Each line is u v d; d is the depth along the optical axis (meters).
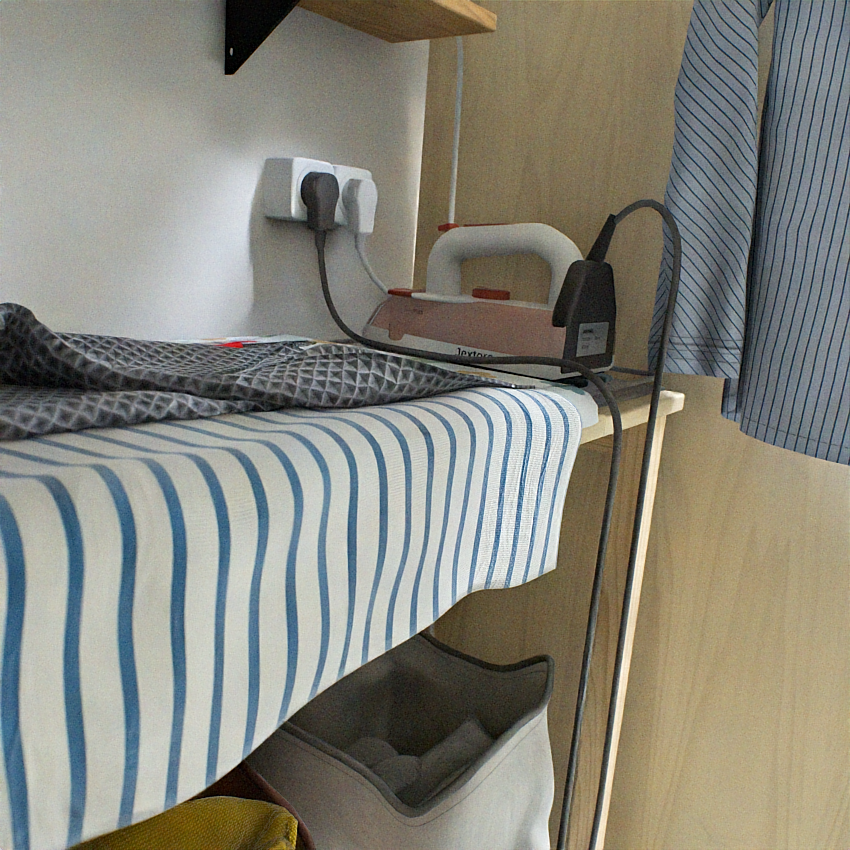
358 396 0.472
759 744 0.854
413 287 1.052
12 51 0.616
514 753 0.769
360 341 0.790
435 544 0.465
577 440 0.568
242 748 0.355
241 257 0.833
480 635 1.062
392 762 0.883
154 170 0.733
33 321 0.442
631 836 0.964
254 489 0.336
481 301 0.768
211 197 0.788
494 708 0.931
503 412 0.511
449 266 0.816
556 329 0.703
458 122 0.954
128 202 0.718
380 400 0.483
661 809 0.935
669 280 0.750
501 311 0.745
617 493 0.839
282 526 0.344
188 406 0.420
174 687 0.308
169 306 0.774
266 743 0.768
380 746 0.965
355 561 0.400
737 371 0.735
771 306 0.709
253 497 0.334
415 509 0.437
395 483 0.415
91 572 0.274
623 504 0.837
